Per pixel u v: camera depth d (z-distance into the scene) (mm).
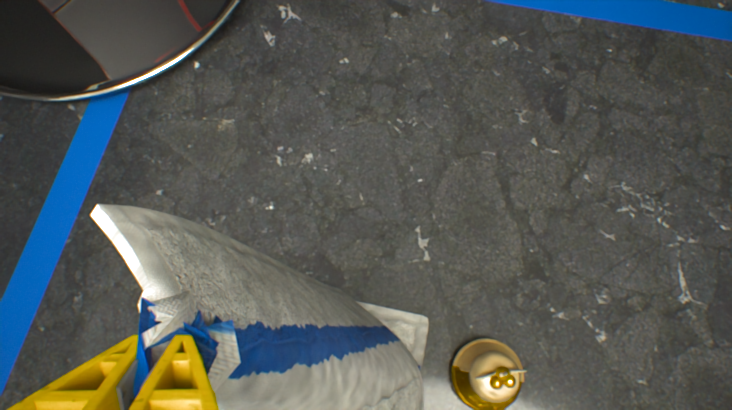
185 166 482
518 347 426
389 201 466
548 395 414
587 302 435
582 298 436
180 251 155
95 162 485
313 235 459
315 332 220
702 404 409
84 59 519
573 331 428
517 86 496
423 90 498
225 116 496
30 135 496
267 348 173
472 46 511
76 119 500
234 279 174
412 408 349
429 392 417
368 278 446
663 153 472
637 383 415
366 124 489
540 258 447
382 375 294
